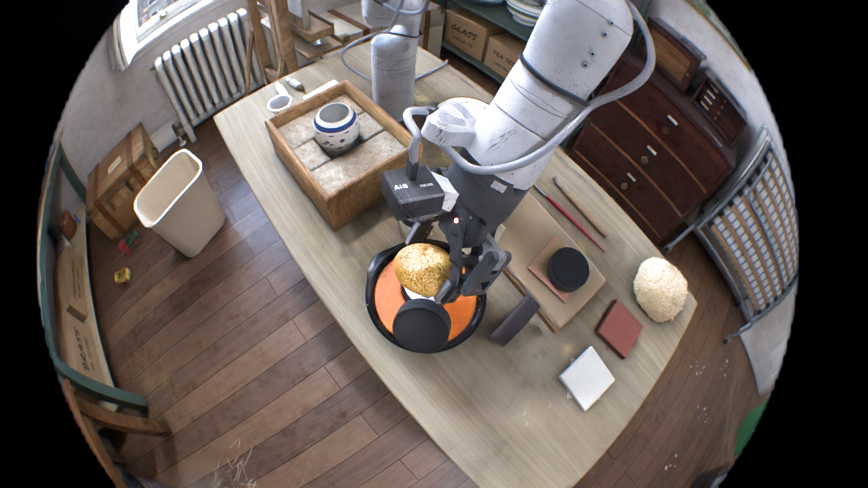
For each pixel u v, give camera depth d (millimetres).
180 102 1587
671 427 1133
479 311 506
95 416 512
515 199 303
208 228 1392
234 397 1155
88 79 755
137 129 1326
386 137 633
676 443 1087
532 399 507
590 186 707
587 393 498
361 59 868
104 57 781
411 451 1124
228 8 1317
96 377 826
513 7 1505
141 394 1077
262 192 653
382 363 525
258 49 1115
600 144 1546
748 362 1242
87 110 941
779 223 703
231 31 1393
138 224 1464
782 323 823
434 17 1750
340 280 582
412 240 423
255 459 1050
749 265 1009
